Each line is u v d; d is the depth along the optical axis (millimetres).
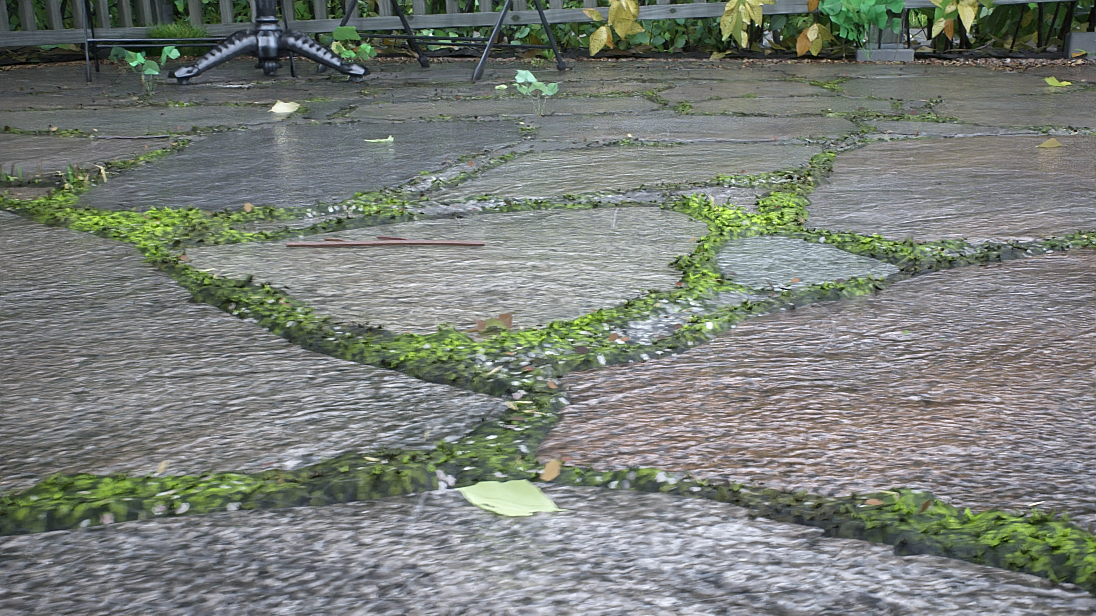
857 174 1274
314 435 521
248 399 569
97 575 393
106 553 408
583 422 535
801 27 4210
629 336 674
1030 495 453
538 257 879
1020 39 4158
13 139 1642
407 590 381
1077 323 690
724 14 3608
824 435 517
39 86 2700
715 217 1017
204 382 595
